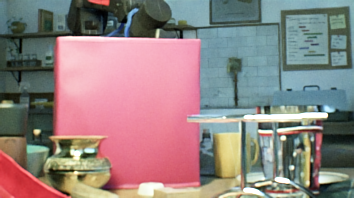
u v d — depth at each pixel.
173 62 1.226
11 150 0.749
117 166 1.174
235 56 4.822
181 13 5.033
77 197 0.952
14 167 0.665
